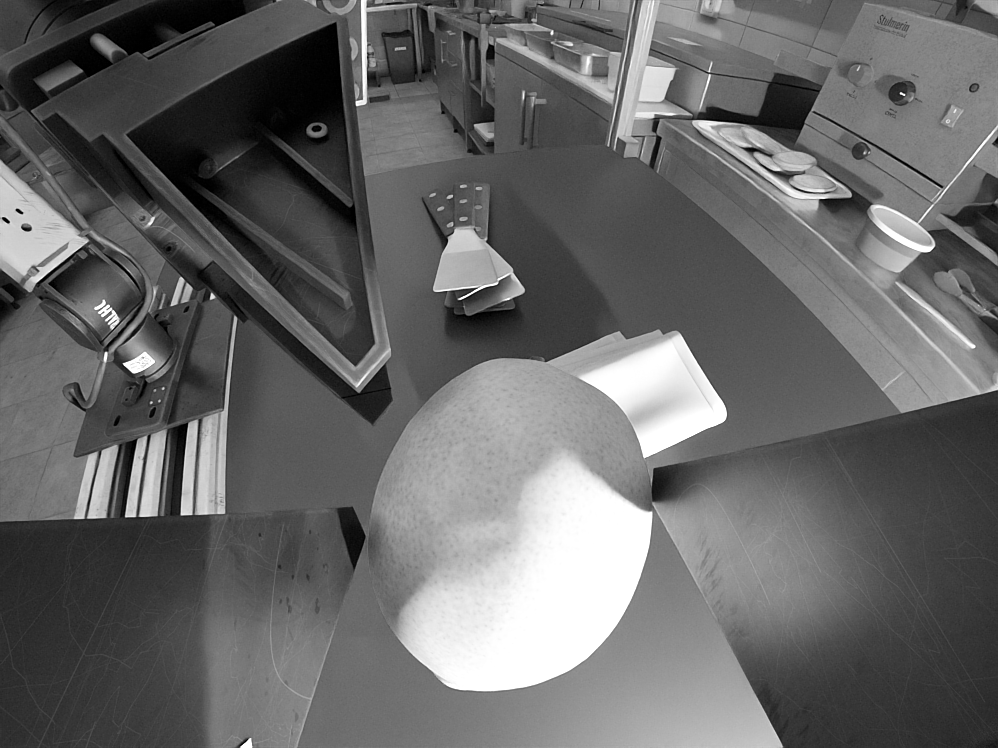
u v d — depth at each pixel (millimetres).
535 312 470
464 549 72
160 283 498
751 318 487
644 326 466
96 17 54
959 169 441
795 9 836
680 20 1237
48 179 210
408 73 3811
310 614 64
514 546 71
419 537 75
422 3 3189
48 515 1005
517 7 1941
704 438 379
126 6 57
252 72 68
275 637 52
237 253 65
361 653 258
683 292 508
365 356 78
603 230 584
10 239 193
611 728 233
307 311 79
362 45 146
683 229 605
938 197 484
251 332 441
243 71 66
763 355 449
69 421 1232
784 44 914
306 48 75
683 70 823
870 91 525
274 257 79
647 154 910
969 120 406
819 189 591
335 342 79
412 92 3640
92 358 1433
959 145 430
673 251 564
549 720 237
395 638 267
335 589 75
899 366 471
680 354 344
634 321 470
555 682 253
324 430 368
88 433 307
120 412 314
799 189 595
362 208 79
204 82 61
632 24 583
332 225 85
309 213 84
